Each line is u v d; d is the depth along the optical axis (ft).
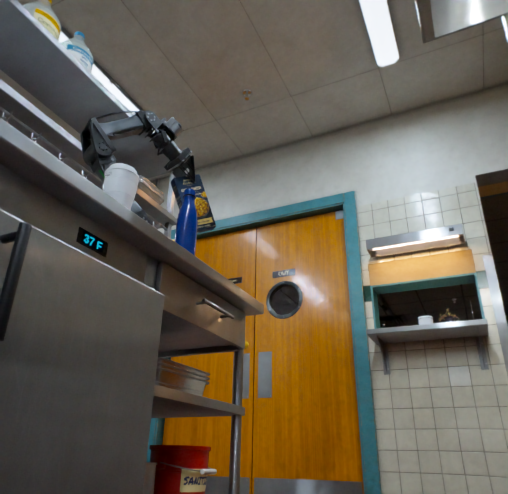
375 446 8.545
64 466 2.934
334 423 9.235
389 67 9.921
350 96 10.712
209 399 4.891
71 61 5.702
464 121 10.362
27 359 2.814
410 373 8.820
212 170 13.177
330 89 10.526
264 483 9.373
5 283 2.570
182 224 4.856
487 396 8.139
